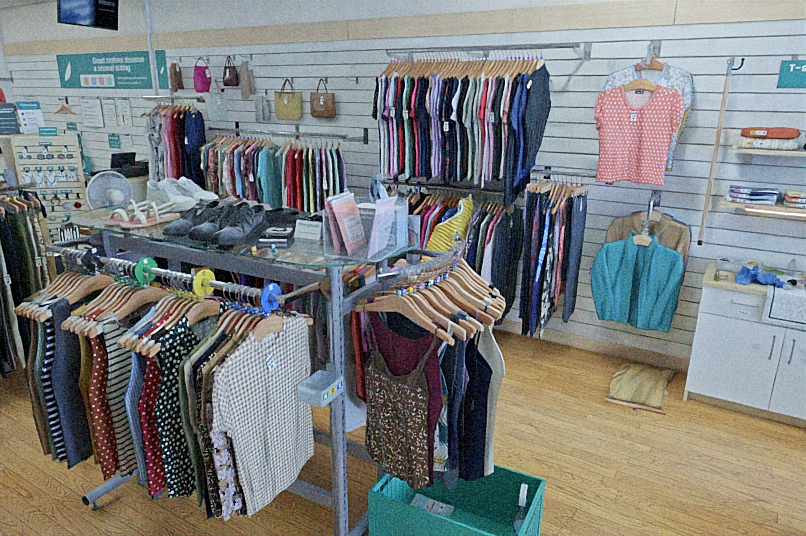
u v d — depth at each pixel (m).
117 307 1.914
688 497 2.647
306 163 4.670
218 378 1.577
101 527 2.430
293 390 1.896
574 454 2.955
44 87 7.055
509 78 3.536
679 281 3.377
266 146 4.817
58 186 5.282
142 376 1.855
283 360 1.825
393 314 1.975
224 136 5.592
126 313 1.920
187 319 1.803
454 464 1.969
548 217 3.604
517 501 2.393
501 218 3.822
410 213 4.231
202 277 1.807
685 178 3.547
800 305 2.997
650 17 3.420
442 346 1.776
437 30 4.149
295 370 1.891
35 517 2.483
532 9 3.765
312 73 4.847
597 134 3.756
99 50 6.266
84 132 6.823
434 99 3.740
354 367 2.585
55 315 1.984
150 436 1.832
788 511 2.565
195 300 1.855
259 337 1.705
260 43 5.048
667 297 3.429
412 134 3.937
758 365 3.193
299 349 1.897
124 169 5.790
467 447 2.036
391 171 4.115
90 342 1.979
